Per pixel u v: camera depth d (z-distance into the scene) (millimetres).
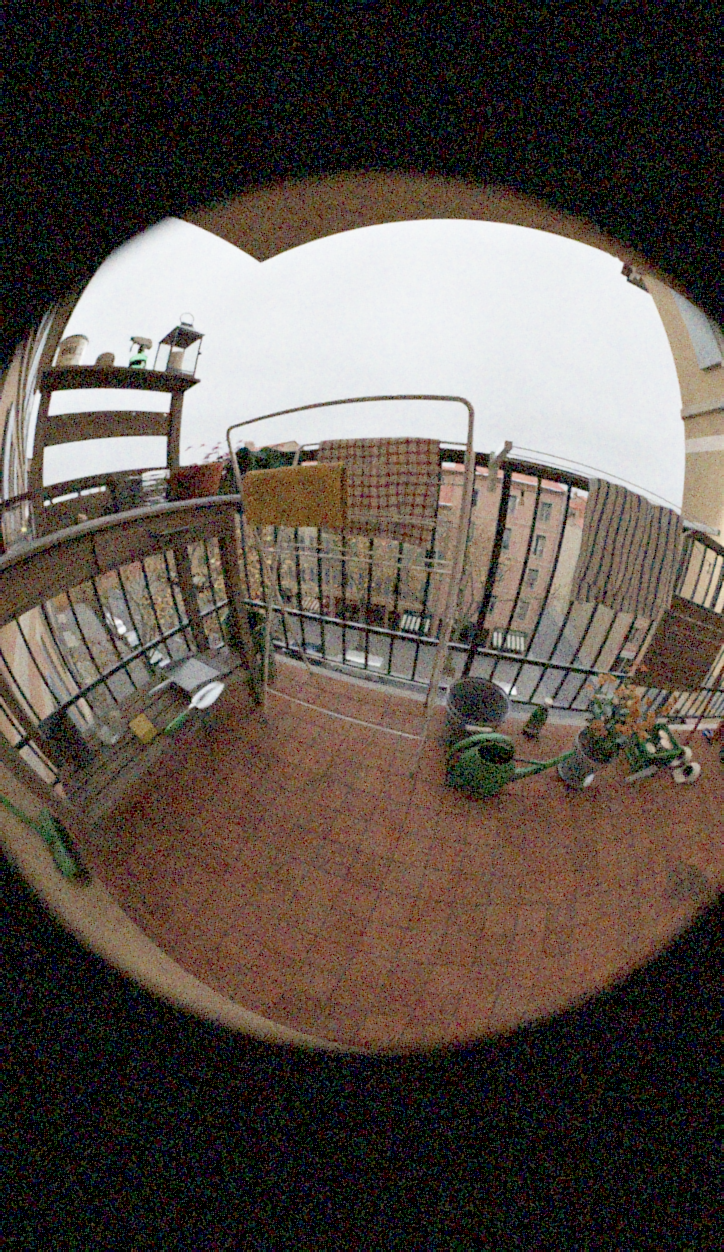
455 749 659
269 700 1024
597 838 399
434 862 467
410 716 1009
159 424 512
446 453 674
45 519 241
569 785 631
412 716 1009
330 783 707
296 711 988
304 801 634
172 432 569
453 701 945
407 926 287
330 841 522
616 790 537
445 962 168
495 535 747
